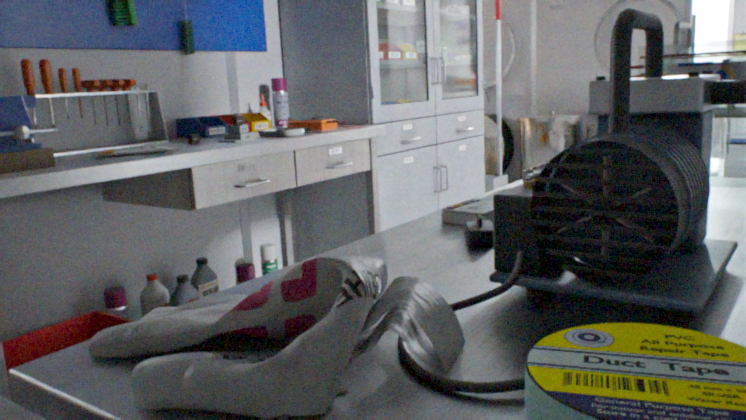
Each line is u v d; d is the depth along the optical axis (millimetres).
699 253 594
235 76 2541
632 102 583
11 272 1899
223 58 2487
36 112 1923
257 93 2646
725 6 6625
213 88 2458
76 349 492
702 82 547
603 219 508
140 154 1727
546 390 254
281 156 2048
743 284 564
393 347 467
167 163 1665
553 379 263
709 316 496
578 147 537
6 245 1882
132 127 2189
